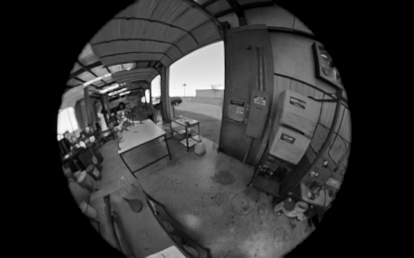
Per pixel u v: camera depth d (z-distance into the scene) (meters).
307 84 0.419
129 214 0.218
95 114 3.599
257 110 1.358
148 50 1.526
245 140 1.885
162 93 4.347
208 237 0.474
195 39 1.363
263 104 1.227
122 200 0.297
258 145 1.662
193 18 0.546
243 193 1.229
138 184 0.554
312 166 0.298
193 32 1.106
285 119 0.663
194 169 1.912
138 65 3.427
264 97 1.162
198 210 0.965
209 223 0.725
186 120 2.569
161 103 4.693
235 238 0.396
